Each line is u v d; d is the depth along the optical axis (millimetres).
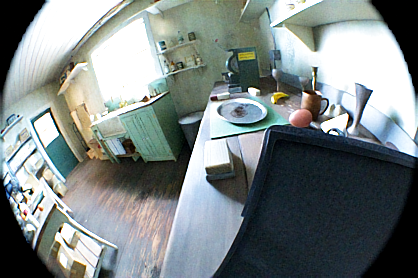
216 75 1598
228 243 132
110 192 1347
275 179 76
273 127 85
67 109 2013
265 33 932
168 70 1488
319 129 289
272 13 621
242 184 220
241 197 196
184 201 212
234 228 151
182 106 1900
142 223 939
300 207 60
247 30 1200
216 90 1012
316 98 289
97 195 1298
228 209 182
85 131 2477
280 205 69
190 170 283
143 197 1241
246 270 64
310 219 53
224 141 286
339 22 150
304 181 63
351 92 260
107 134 1620
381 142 121
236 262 72
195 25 1222
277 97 535
